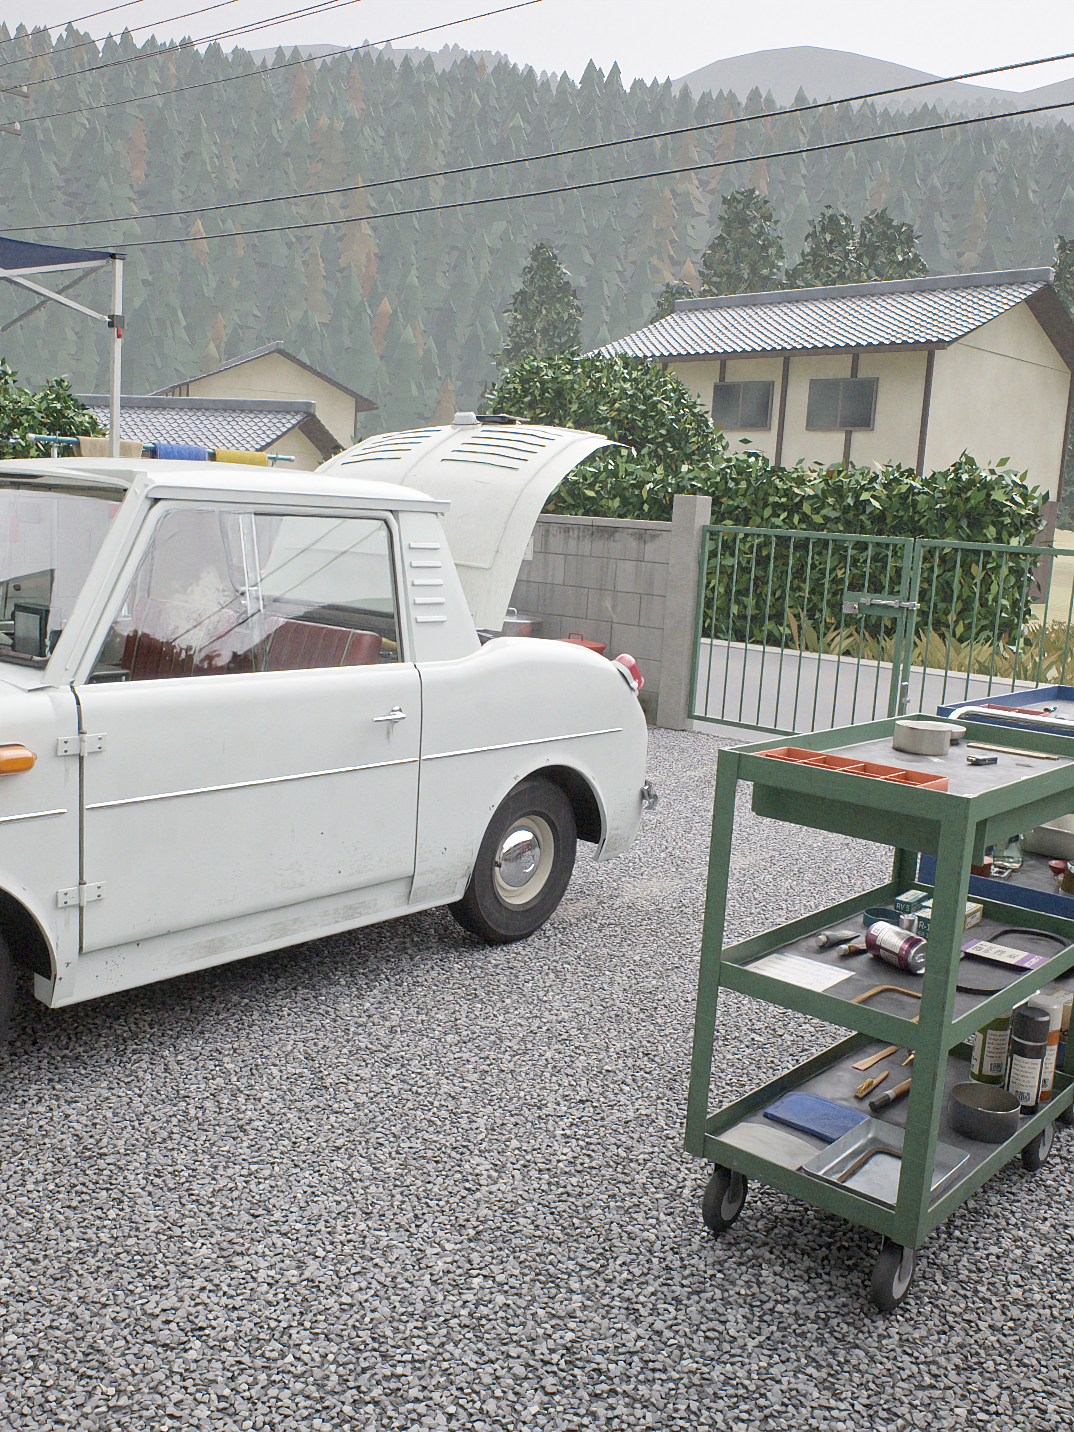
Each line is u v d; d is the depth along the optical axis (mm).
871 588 13561
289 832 2918
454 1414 1768
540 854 3716
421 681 3198
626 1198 2352
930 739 2401
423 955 3566
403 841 3198
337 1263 2106
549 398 21153
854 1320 2034
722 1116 2303
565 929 3862
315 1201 2285
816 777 2010
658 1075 2898
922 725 2486
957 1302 2094
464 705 3296
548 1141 2552
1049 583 6174
